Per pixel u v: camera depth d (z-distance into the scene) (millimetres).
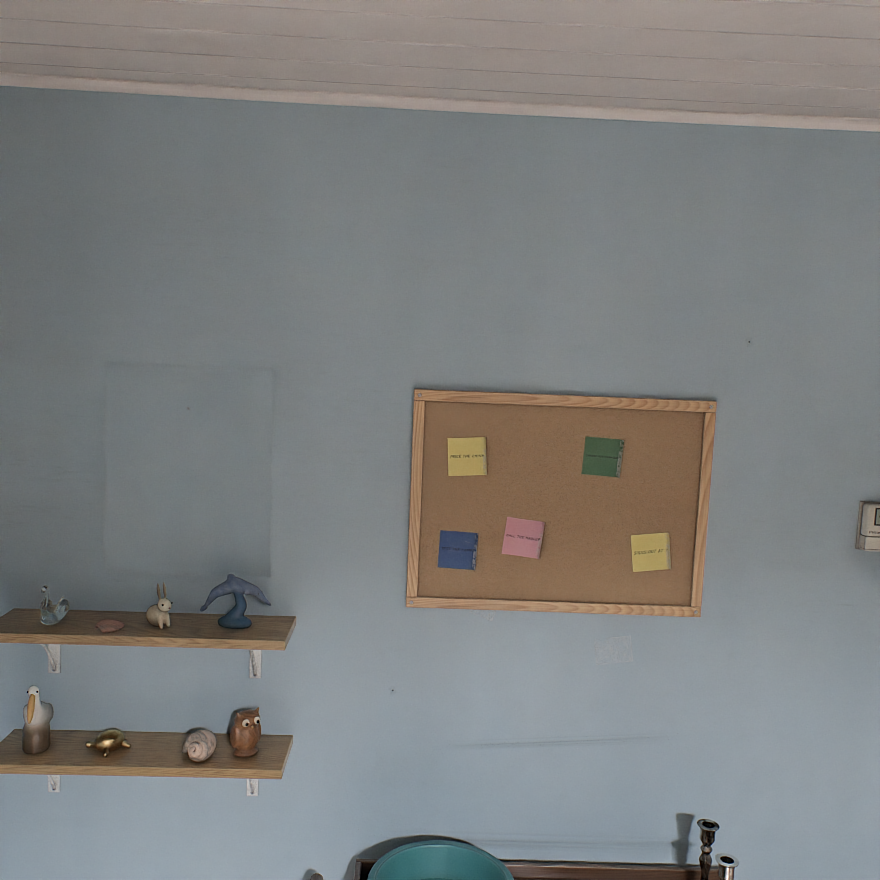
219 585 1672
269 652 1762
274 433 1714
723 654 1790
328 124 1653
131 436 1705
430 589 1746
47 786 1779
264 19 1282
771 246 1702
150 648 1754
